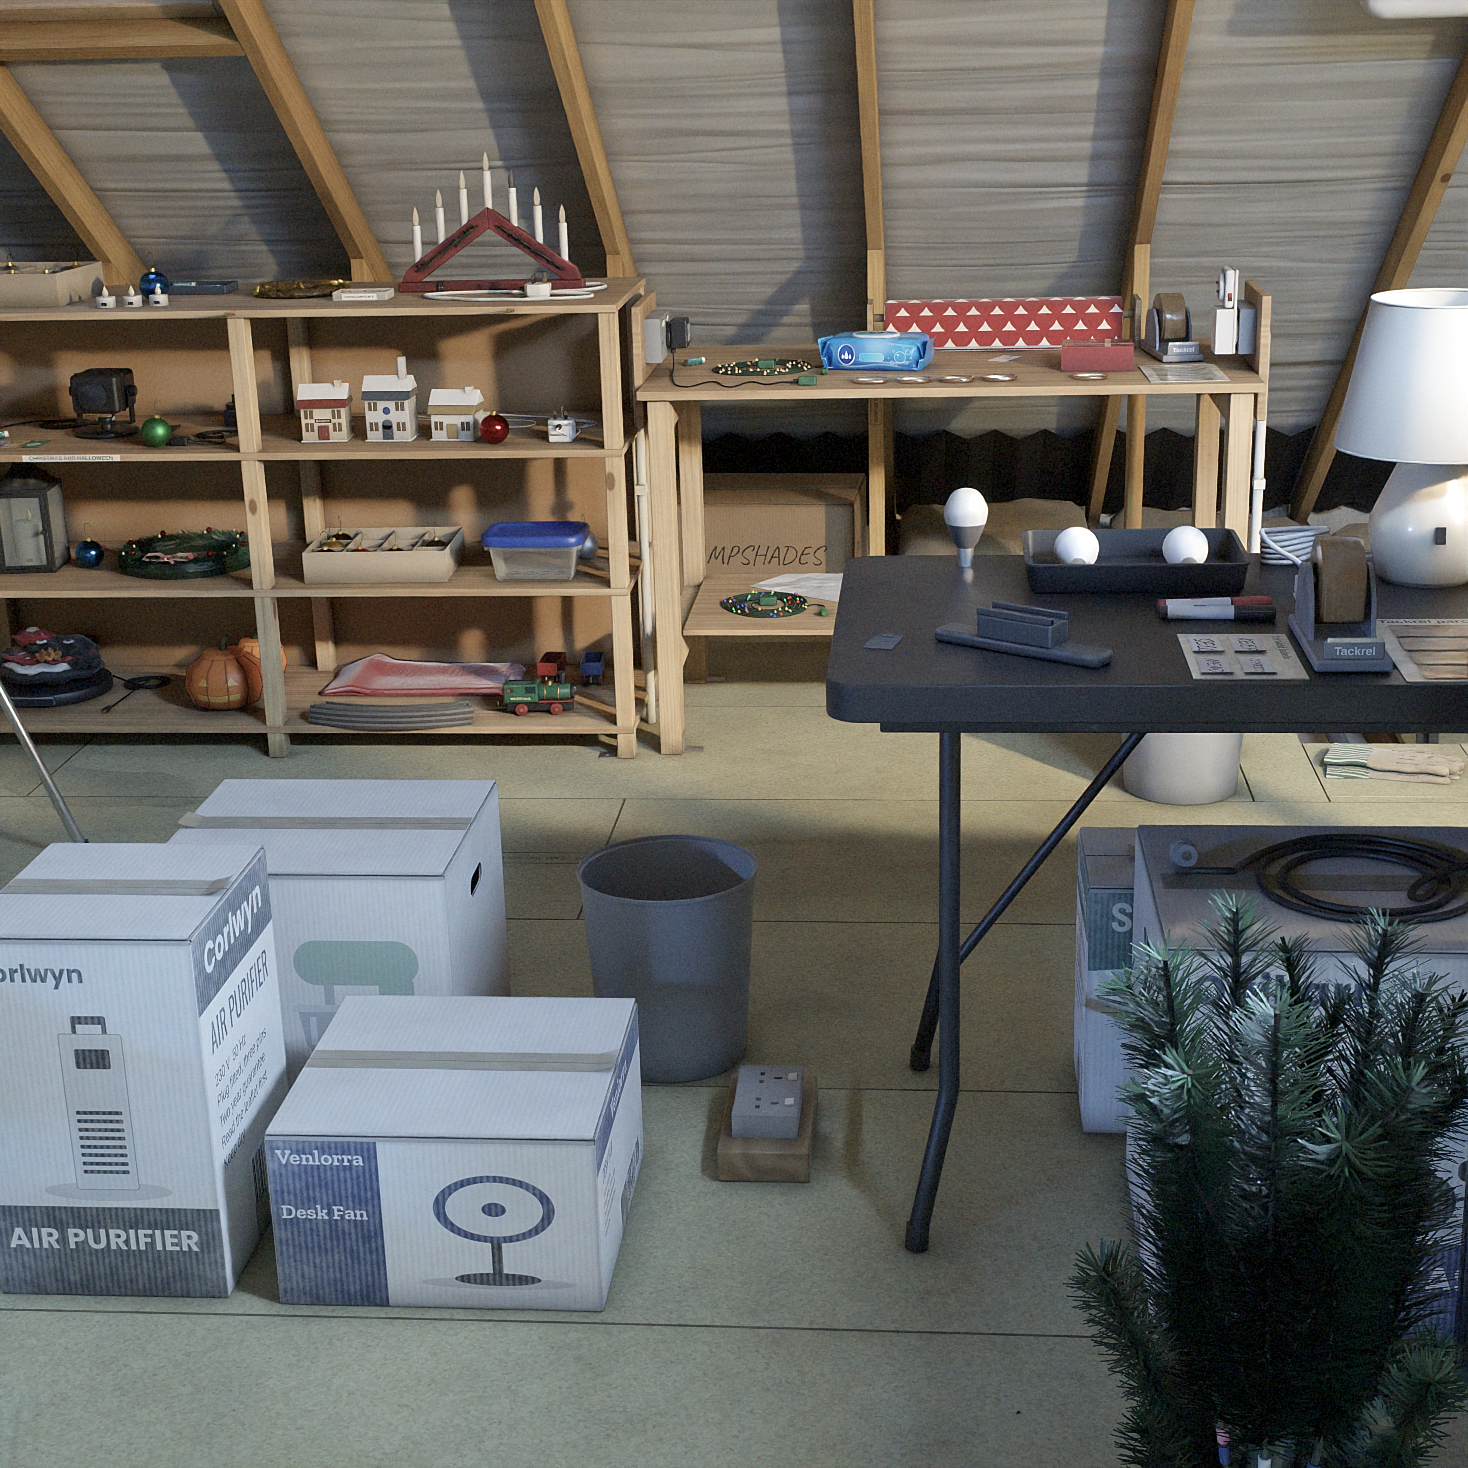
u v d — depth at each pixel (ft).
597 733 14.919
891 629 8.792
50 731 15.267
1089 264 17.402
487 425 14.491
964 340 15.470
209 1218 8.688
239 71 15.215
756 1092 9.782
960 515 9.604
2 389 16.066
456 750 15.236
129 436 15.220
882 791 14.207
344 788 10.873
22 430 15.549
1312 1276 4.768
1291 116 15.367
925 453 20.734
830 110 15.448
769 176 16.283
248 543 15.506
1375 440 8.922
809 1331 8.463
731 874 10.763
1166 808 13.768
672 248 17.350
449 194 16.665
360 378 15.804
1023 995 11.249
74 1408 8.138
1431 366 8.763
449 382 15.756
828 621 15.138
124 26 14.474
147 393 15.978
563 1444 7.844
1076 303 15.413
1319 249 17.084
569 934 12.150
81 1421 8.061
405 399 14.667
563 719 15.076
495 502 15.997
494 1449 7.829
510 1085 8.823
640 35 14.659
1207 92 15.124
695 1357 8.322
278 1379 8.268
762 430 20.511
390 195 16.714
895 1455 7.733
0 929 8.448
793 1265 8.907
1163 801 13.836
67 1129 8.618
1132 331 15.542
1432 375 8.766
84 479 16.221
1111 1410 7.946
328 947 9.921
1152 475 21.231
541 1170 8.455
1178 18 13.813
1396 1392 4.859
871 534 17.323
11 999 8.466
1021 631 8.339
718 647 17.500
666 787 14.394
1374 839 8.805
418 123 15.756
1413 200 16.161
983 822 13.622
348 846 10.116
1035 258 17.320
